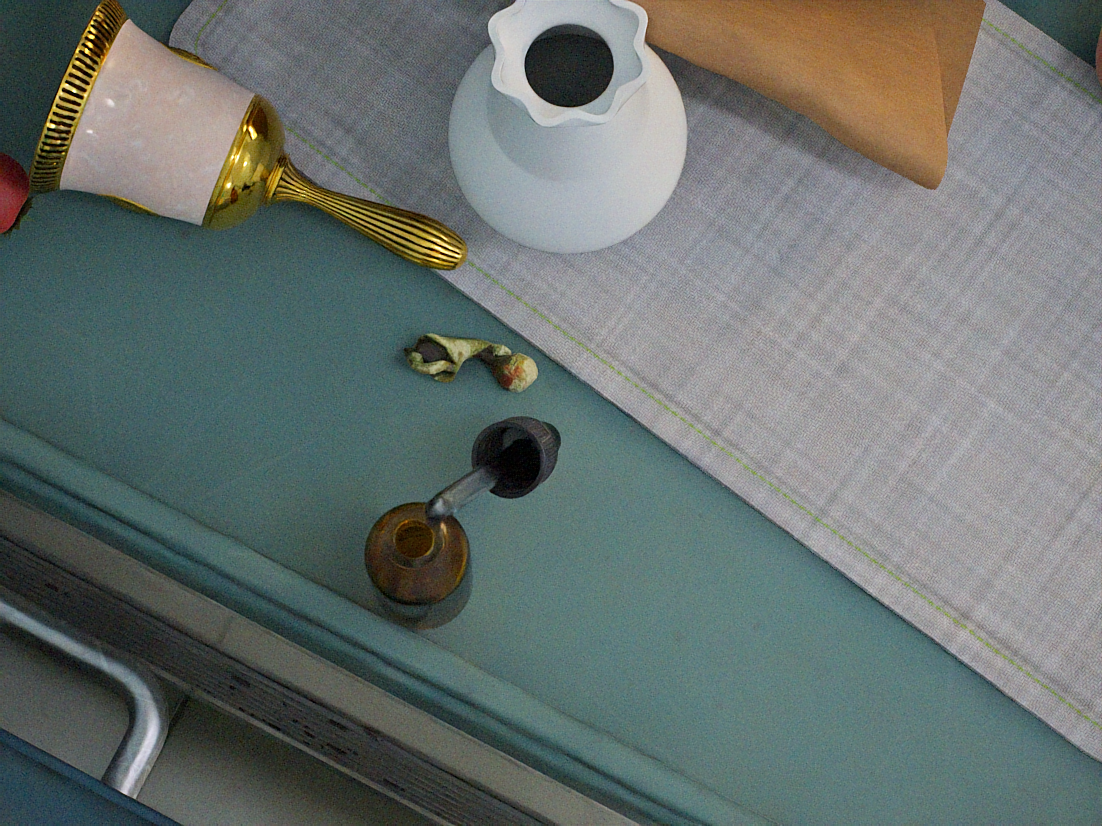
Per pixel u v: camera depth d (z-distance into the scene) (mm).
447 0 863
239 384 841
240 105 820
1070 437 834
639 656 824
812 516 829
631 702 821
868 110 817
